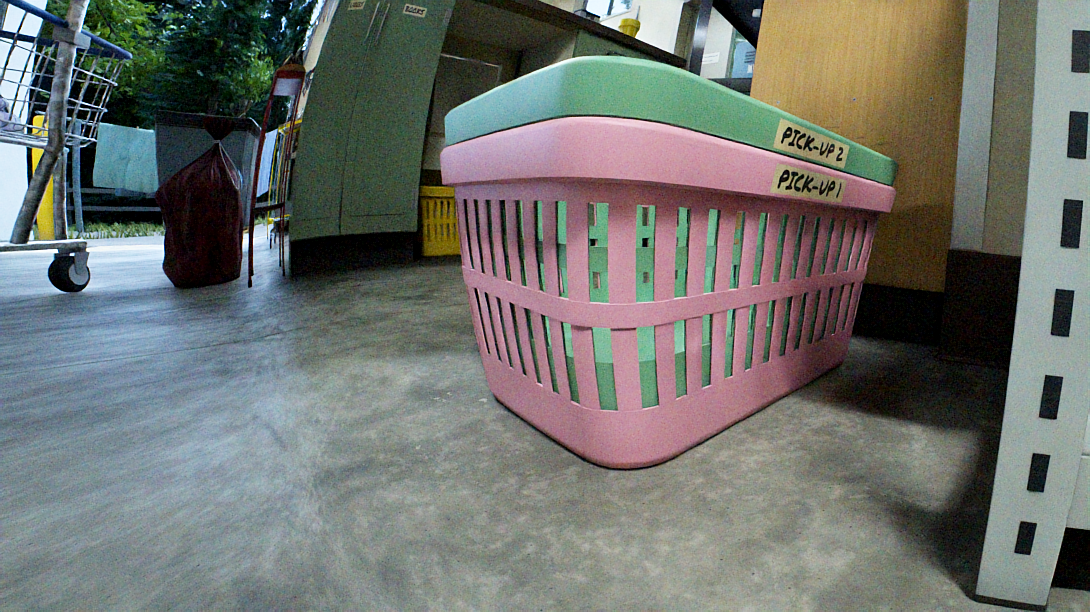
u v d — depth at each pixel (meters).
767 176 0.347
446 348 0.409
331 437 0.111
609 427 0.273
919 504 0.310
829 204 0.467
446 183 0.278
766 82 0.836
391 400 0.240
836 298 0.553
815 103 0.810
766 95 0.837
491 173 0.242
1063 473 0.197
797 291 0.458
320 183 0.401
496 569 0.147
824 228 0.485
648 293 0.591
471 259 0.302
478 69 1.303
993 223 0.671
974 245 0.678
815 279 0.490
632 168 0.231
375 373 0.263
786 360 0.466
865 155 0.517
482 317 0.303
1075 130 0.188
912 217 0.775
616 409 0.277
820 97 0.807
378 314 0.422
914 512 0.299
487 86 1.374
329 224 0.477
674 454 0.319
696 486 0.292
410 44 0.681
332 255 0.523
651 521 0.241
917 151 0.766
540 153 0.217
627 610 0.164
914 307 0.788
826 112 0.806
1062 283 0.193
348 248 0.604
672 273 0.288
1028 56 0.641
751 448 0.363
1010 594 0.207
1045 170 0.192
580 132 0.210
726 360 0.373
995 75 0.656
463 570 0.130
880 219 0.790
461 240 0.298
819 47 0.803
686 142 0.256
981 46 0.656
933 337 0.782
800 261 0.453
